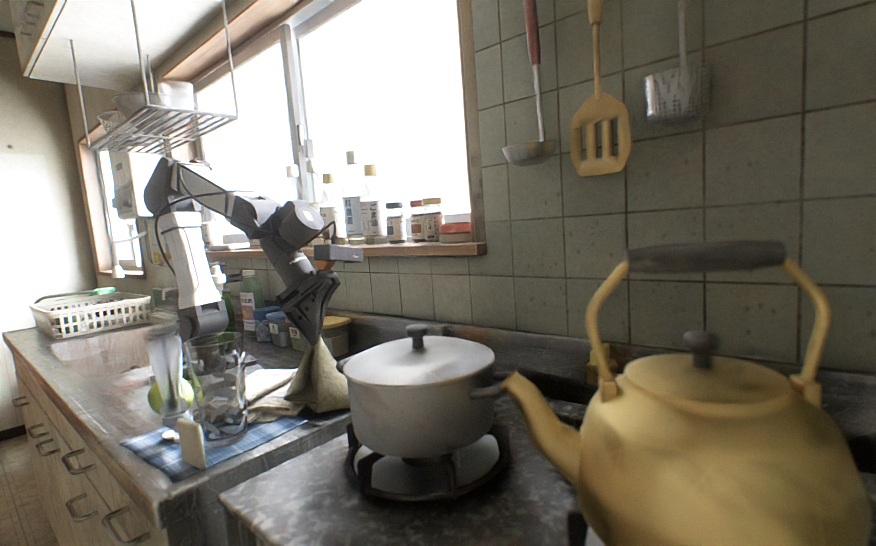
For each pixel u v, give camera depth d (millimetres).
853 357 512
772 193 540
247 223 788
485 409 516
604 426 337
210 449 639
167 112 1161
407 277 982
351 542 420
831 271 514
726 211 574
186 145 1833
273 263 791
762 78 531
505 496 473
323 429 681
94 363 1534
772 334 560
